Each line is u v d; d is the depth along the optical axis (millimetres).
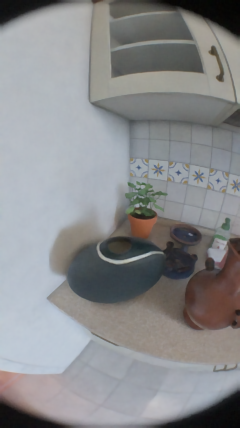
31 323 277
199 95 180
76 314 294
